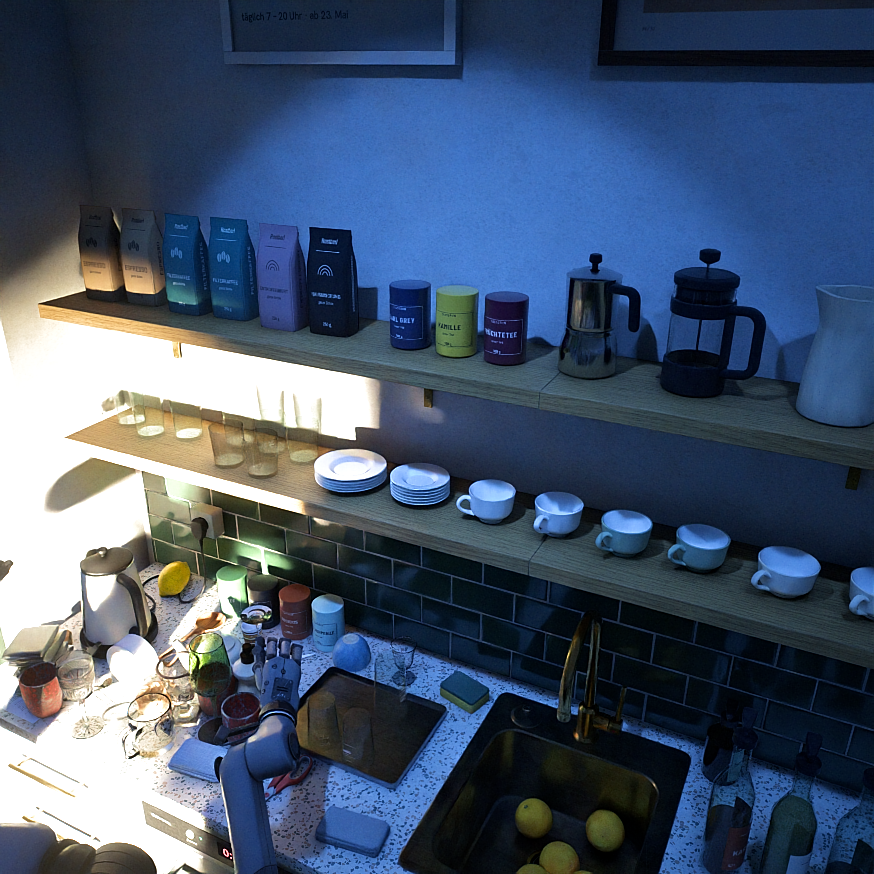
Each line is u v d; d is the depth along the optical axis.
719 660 1.639
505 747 1.767
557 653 1.814
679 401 1.305
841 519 1.440
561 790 1.750
